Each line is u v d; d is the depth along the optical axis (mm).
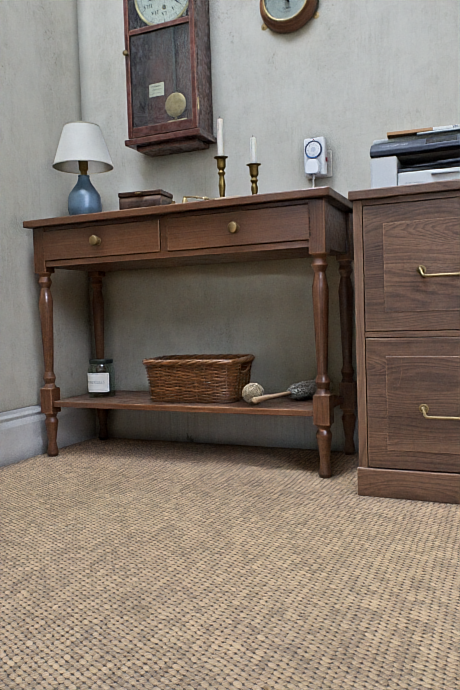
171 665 845
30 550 1285
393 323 1533
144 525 1415
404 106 1973
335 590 1055
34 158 2218
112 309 2457
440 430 1501
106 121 2421
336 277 2091
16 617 997
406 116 1973
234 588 1076
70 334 2388
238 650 878
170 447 2243
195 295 2307
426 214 1488
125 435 2441
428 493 1518
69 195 2216
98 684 807
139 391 2352
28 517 1500
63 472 1929
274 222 1773
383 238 1530
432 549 1220
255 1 2152
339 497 1578
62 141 2178
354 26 2022
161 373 2020
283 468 1889
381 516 1424
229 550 1249
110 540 1327
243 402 1973
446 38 1913
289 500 1567
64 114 2370
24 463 2067
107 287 2461
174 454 2128
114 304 2452
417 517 1409
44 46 2272
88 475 1882
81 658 870
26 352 2170
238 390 1997
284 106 2131
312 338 2136
